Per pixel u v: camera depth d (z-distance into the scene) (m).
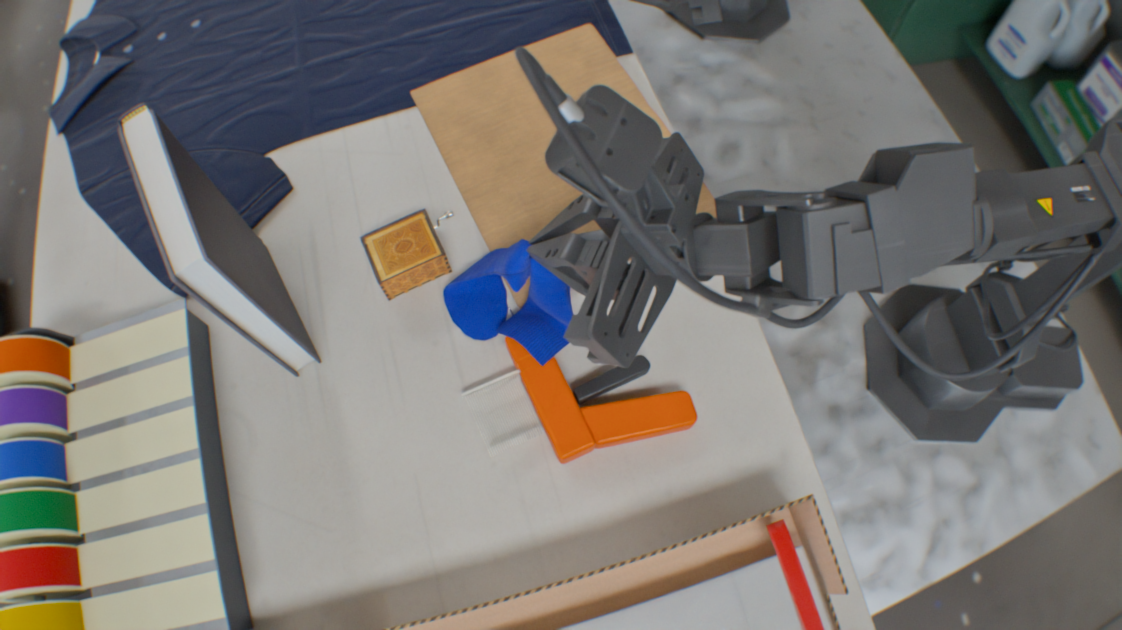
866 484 0.718
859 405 0.752
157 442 0.490
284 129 0.669
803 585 0.478
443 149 0.651
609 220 0.416
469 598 0.506
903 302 0.790
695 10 0.542
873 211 0.312
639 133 0.329
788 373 0.768
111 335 0.524
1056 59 1.589
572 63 0.689
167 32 0.733
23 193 1.707
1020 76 1.589
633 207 0.347
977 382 0.675
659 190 0.346
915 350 0.715
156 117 0.403
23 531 0.415
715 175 0.867
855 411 0.749
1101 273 0.480
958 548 0.687
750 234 0.350
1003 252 0.344
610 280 0.373
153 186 0.388
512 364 0.576
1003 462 0.722
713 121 0.899
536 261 0.487
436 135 0.658
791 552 0.489
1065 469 0.715
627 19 0.972
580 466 0.544
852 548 0.692
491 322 0.587
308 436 0.554
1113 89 1.413
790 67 0.939
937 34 1.689
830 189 0.345
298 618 0.498
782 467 0.541
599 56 0.692
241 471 0.542
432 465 0.545
